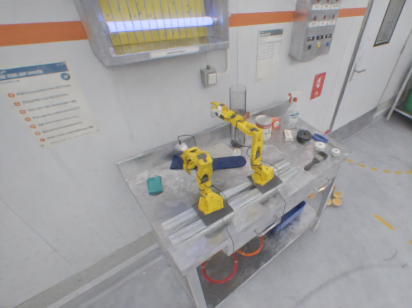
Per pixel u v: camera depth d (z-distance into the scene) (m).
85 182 1.088
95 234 1.281
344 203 2.404
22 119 0.814
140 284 1.631
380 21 2.123
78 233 1.206
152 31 0.917
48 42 0.758
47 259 1.167
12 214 0.955
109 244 1.386
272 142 1.482
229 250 1.065
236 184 1.189
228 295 1.446
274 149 1.433
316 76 1.908
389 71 2.952
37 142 0.878
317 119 2.337
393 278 1.889
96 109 0.956
